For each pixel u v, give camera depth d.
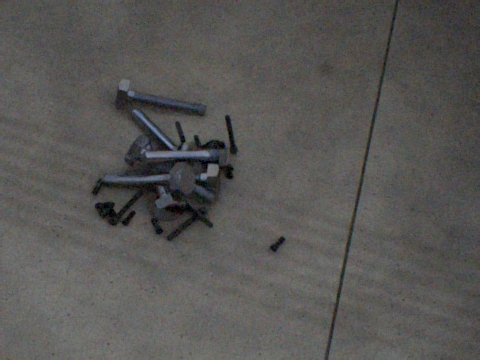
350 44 1.805
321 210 1.574
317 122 1.688
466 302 1.470
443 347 1.424
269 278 1.496
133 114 1.679
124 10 1.860
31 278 1.495
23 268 1.506
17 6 1.866
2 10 1.859
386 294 1.479
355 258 1.518
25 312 1.458
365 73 1.760
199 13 1.855
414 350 1.421
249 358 1.413
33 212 1.571
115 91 1.732
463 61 1.779
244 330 1.441
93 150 1.649
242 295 1.477
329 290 1.483
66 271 1.503
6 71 1.761
